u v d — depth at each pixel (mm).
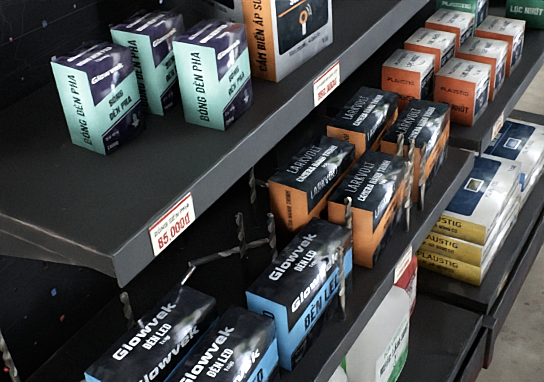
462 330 1549
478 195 1647
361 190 1117
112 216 679
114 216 679
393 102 1335
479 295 1627
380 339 1291
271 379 940
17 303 963
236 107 795
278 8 823
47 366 1026
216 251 1197
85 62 726
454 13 1646
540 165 1908
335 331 1039
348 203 1069
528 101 2582
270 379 937
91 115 740
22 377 1006
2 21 831
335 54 912
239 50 774
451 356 1495
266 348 903
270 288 946
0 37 835
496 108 1490
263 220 1253
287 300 927
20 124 829
